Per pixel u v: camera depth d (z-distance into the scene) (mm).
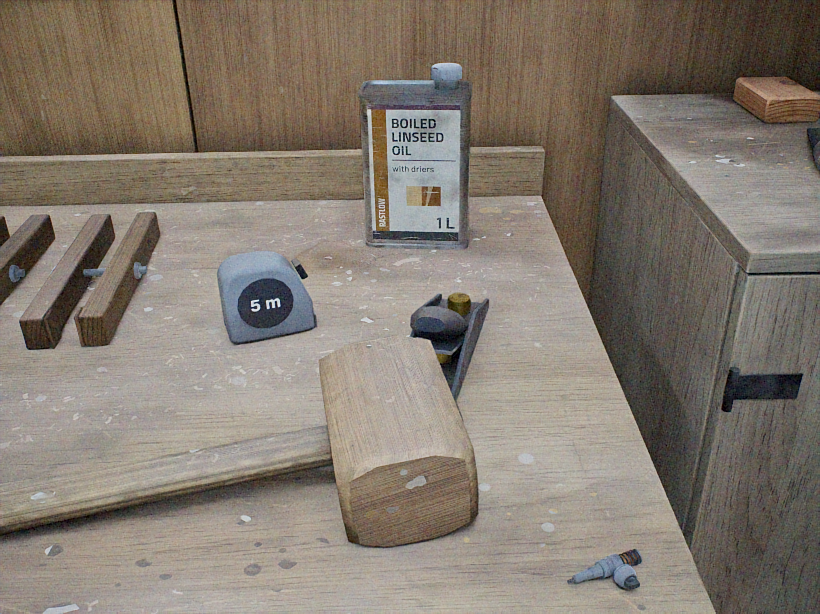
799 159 764
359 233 926
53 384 666
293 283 704
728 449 678
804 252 589
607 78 986
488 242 898
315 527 518
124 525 522
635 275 888
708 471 689
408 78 984
